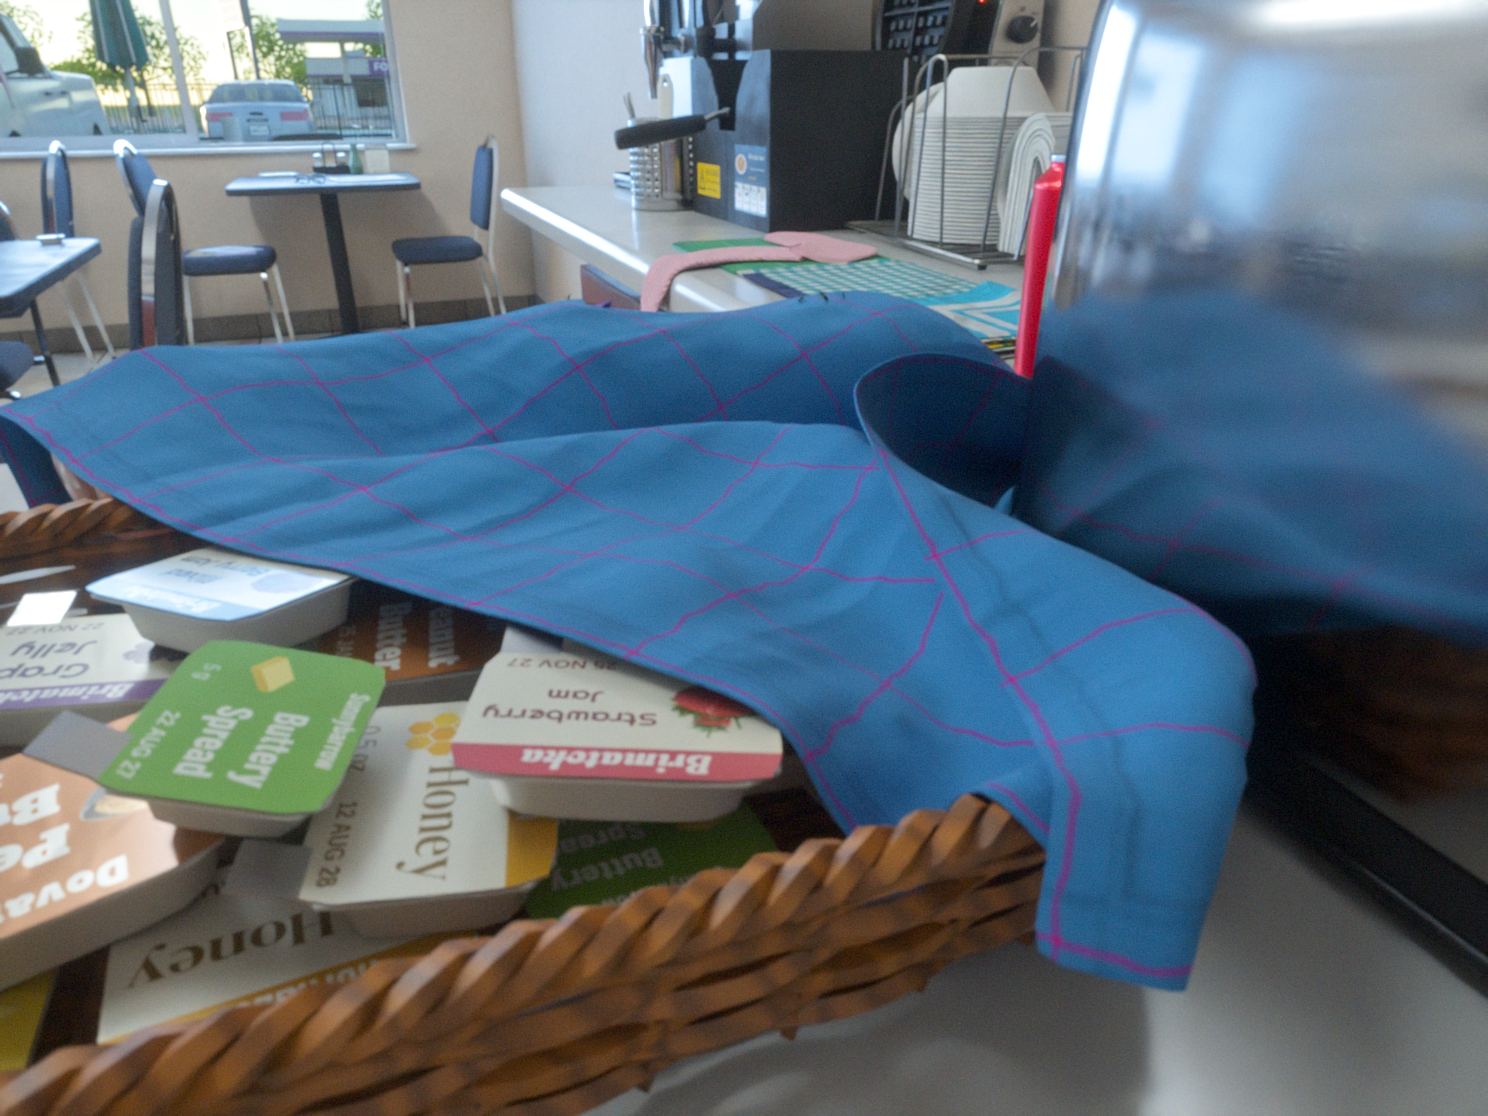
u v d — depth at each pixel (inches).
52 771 7.10
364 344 14.70
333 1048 4.72
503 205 72.80
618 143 48.30
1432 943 7.59
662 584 8.84
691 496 11.83
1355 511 7.28
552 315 15.66
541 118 174.93
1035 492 11.10
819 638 8.92
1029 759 7.67
